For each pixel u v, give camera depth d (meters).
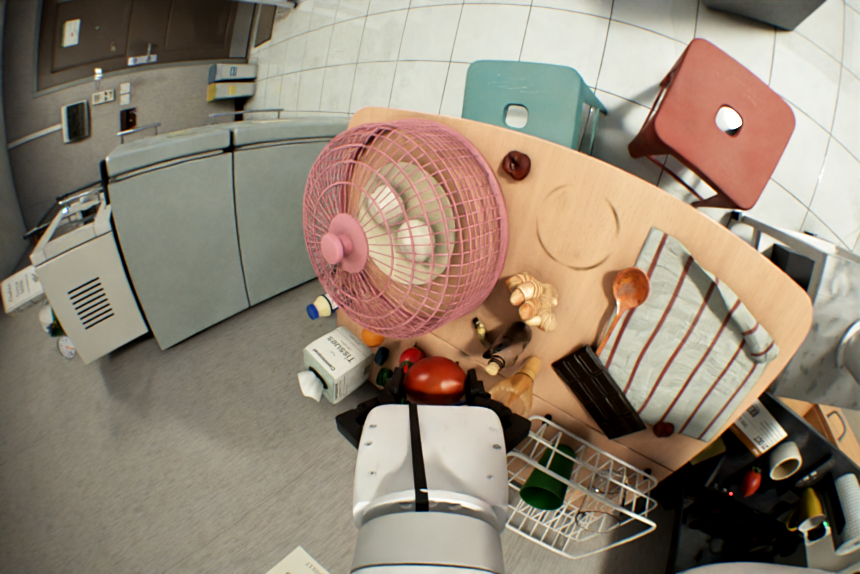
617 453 0.382
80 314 0.342
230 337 0.755
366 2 0.976
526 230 0.359
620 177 0.264
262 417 0.585
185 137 0.432
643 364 0.317
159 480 0.350
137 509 0.269
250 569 0.294
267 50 1.544
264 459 0.501
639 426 0.321
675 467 0.316
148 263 0.479
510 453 0.365
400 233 0.440
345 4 1.037
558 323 0.379
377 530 0.100
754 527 0.233
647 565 0.354
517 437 0.197
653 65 0.544
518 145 0.320
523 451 0.510
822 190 0.281
